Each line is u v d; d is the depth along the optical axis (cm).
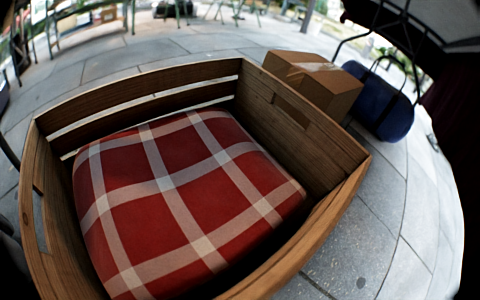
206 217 20.7
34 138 11.3
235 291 12.6
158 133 28.7
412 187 45.3
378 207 37.0
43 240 10.1
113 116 26.1
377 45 3933.7
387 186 43.6
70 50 74.0
